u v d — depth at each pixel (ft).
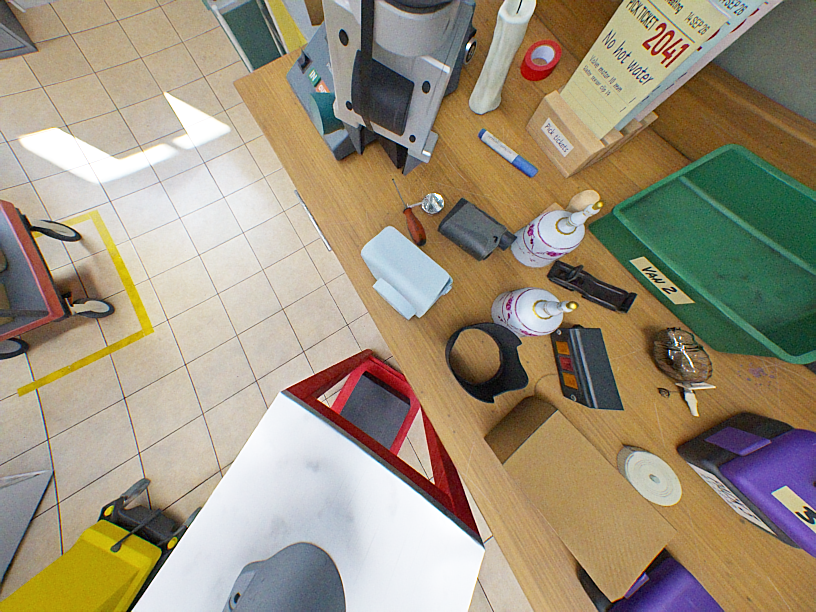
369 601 1.034
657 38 0.918
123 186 4.887
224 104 5.208
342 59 0.511
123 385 4.087
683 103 1.209
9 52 5.460
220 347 4.127
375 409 3.011
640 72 0.975
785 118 1.076
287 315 4.181
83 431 3.979
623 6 0.958
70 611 2.826
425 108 0.537
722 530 0.979
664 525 0.820
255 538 1.098
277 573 1.003
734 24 0.861
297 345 4.057
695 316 1.061
